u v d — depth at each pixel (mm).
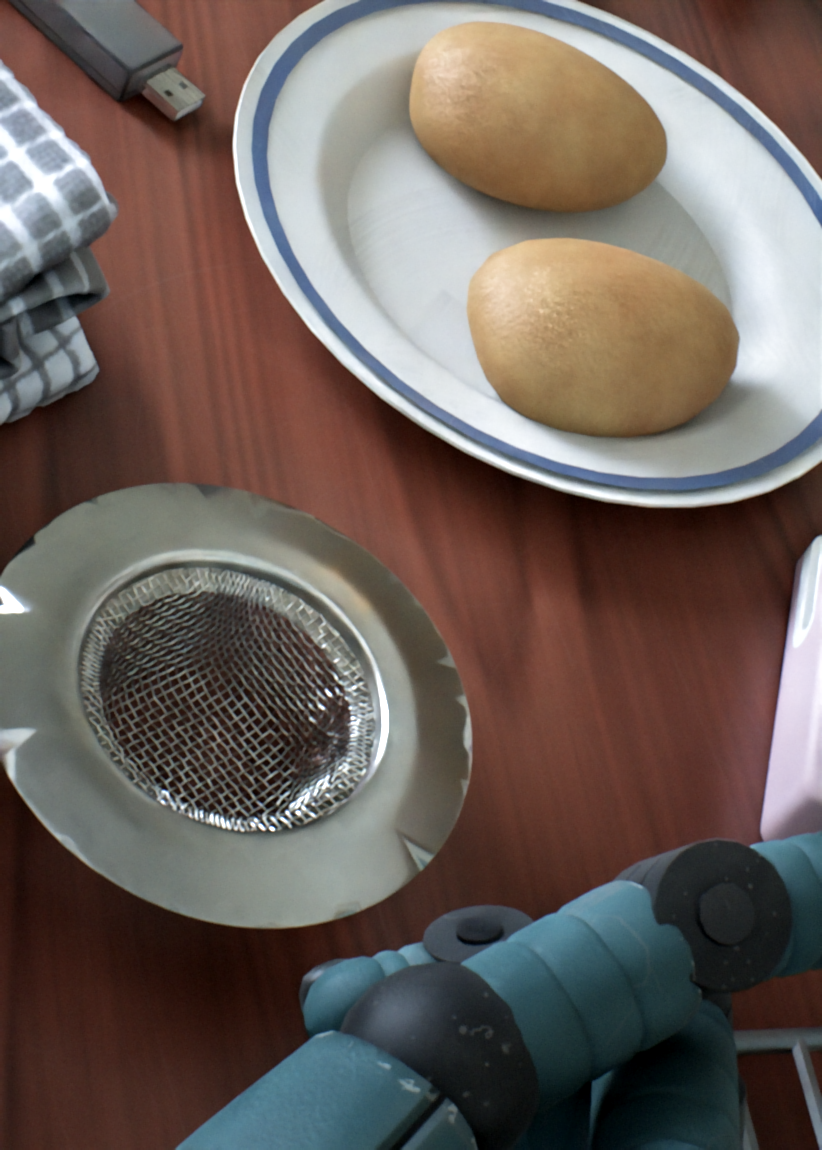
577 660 633
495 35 734
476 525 652
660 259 748
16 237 566
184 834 514
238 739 579
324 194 698
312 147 707
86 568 552
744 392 707
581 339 661
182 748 571
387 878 527
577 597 648
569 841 593
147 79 711
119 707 573
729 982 223
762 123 784
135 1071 511
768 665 655
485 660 622
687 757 624
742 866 228
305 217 685
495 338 664
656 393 668
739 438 687
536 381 659
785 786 610
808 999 585
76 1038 511
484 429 652
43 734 519
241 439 643
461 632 626
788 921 227
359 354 651
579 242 693
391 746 549
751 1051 557
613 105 730
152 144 706
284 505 588
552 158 719
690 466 671
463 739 560
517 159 717
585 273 673
